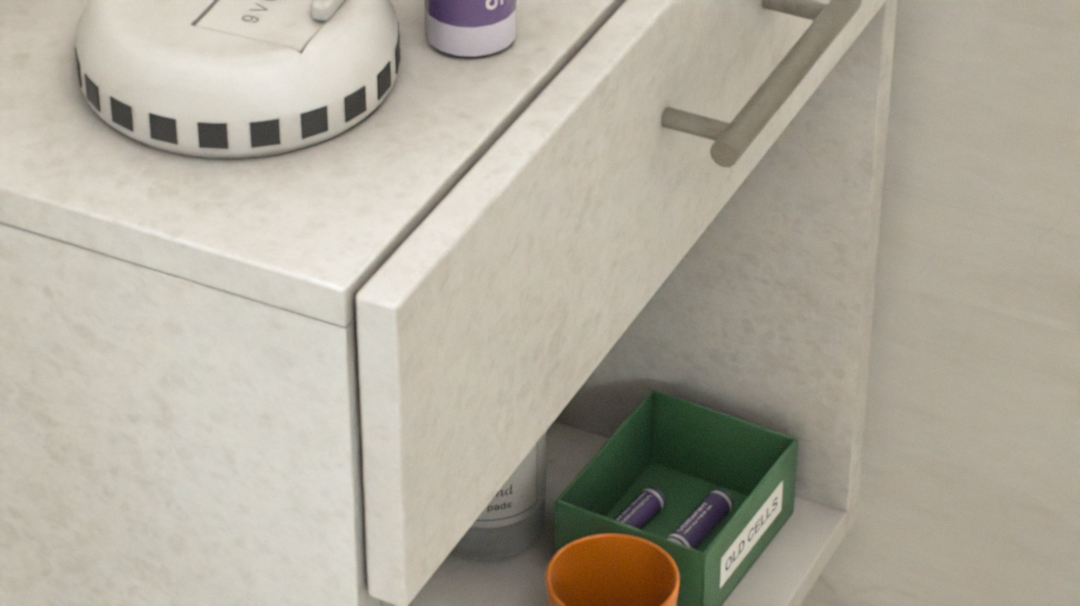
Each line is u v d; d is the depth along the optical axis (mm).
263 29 1080
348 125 1088
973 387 1707
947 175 1639
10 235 1077
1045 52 1572
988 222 1644
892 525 1787
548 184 1108
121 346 1082
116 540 1139
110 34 1080
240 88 1063
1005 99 1598
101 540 1143
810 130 1541
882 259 1688
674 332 1652
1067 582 1751
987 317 1677
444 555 1112
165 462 1104
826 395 1628
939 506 1763
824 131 1538
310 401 1054
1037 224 1630
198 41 1072
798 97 1340
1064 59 1569
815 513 1663
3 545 1170
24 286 1088
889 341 1716
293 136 1075
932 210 1656
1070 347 1663
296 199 1060
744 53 1261
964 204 1644
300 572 1103
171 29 1078
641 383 1681
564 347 1165
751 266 1604
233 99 1064
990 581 1776
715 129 1186
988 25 1579
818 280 1589
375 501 1071
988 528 1756
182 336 1065
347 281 1023
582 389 1703
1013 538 1752
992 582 1776
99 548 1146
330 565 1094
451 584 1617
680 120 1191
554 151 1105
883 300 1703
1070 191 1610
